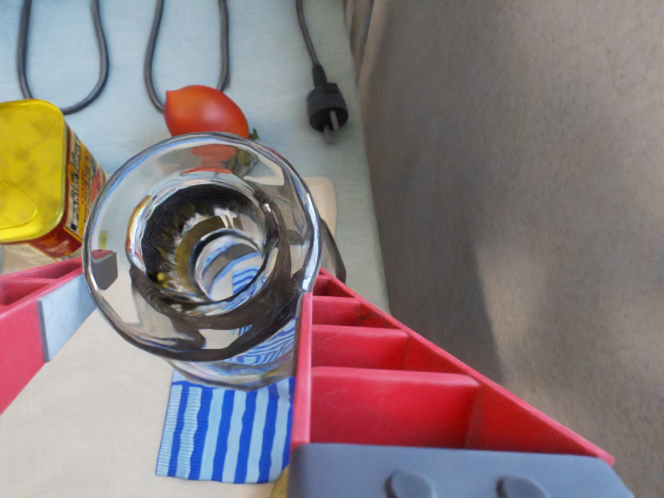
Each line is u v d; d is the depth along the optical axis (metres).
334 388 0.065
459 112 0.644
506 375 0.544
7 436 0.321
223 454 0.324
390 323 0.085
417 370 0.078
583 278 0.393
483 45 0.559
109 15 0.449
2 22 0.438
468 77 0.608
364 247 0.387
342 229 0.391
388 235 1.128
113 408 0.332
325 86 0.396
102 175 0.376
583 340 0.398
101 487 0.315
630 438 0.348
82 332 0.347
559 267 0.427
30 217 0.289
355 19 1.429
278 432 0.332
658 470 0.322
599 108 0.363
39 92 0.415
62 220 0.300
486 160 0.567
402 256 1.003
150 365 0.343
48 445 0.321
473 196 0.612
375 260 0.385
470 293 0.639
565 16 0.399
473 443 0.068
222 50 0.438
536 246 0.464
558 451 0.055
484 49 0.557
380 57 1.114
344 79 0.443
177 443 0.322
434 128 0.752
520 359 0.509
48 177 0.301
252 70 0.439
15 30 0.436
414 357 0.079
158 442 0.326
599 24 0.358
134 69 0.431
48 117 0.316
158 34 0.446
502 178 0.529
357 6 1.383
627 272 0.342
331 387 0.065
